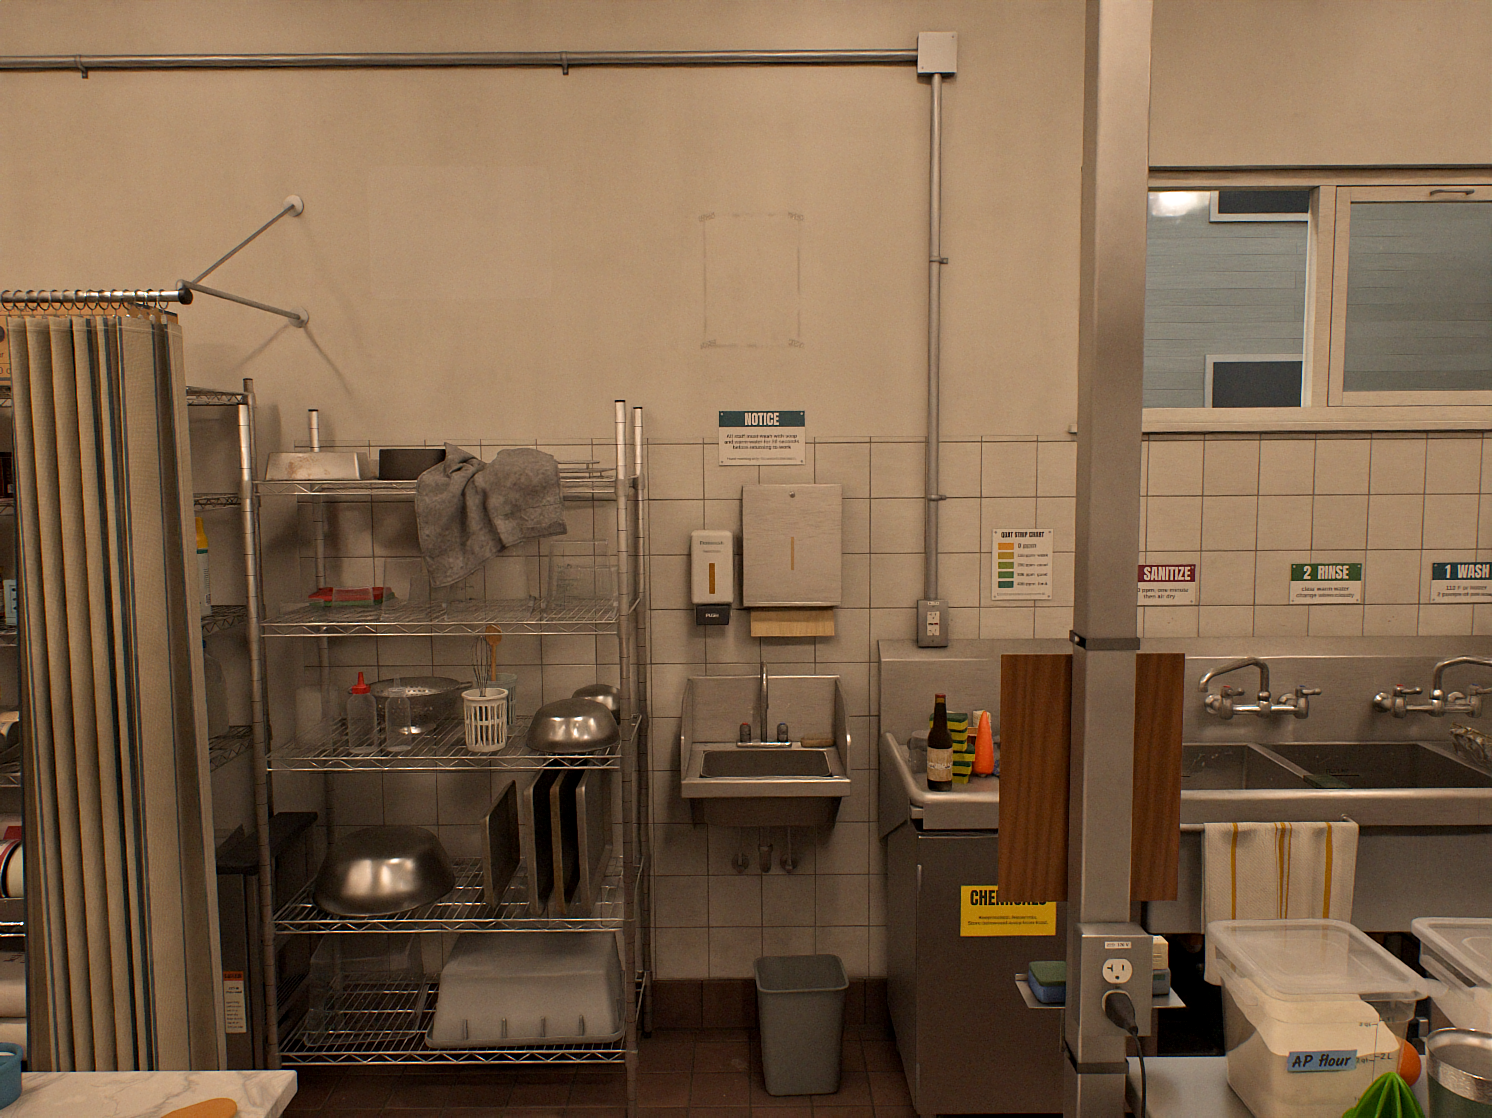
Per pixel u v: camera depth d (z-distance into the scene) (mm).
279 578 3123
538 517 2626
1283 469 3097
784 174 3022
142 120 3007
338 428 3084
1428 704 2996
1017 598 3126
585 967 2835
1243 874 2493
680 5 2980
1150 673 1373
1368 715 3081
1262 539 3115
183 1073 1413
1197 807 2530
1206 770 3069
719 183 3024
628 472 3096
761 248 3040
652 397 3077
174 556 2505
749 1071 3021
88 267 3043
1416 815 2532
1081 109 3006
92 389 2373
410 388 3074
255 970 2749
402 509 3106
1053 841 1394
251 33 2986
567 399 3078
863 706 3159
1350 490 3103
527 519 2635
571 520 3109
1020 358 3068
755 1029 3229
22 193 3025
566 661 3146
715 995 3226
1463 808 2530
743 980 3226
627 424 3084
